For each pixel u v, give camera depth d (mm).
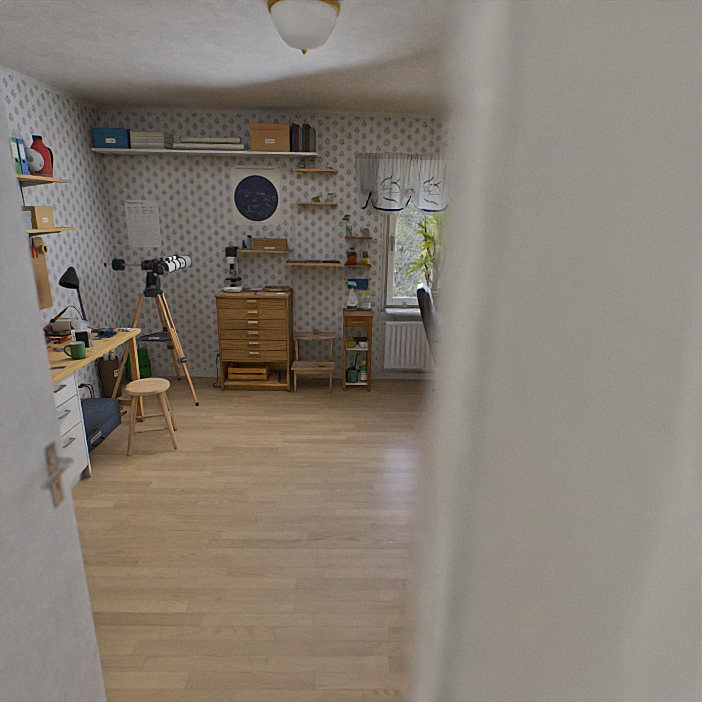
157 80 3267
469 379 208
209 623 1918
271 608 1996
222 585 2114
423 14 2110
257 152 3951
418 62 2778
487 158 183
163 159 4190
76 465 2781
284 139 3935
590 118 115
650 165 93
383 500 2762
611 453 105
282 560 2272
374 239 4407
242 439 3469
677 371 84
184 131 4127
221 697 1627
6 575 1053
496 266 184
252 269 4474
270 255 4439
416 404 4166
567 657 123
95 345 3088
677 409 84
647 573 92
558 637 128
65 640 1285
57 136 3512
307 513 2630
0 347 1024
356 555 2314
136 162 4194
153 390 3173
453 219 206
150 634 1864
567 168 127
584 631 115
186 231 4368
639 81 96
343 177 4249
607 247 107
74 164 3739
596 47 113
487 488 192
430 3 1999
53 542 1225
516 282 163
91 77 3222
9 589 1063
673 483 85
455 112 205
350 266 4329
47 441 1194
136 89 3523
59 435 1244
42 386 1171
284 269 4478
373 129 4139
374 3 2009
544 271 140
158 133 3911
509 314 169
